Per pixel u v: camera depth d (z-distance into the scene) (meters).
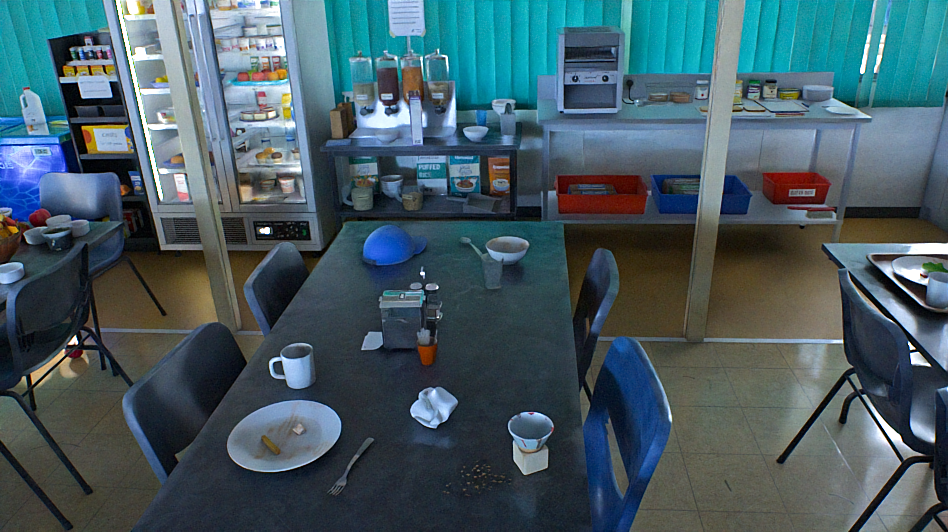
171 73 2.968
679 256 4.237
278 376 1.755
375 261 2.437
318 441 1.545
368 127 4.435
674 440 2.649
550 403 1.663
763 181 4.435
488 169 4.443
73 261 2.480
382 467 1.471
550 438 1.543
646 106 4.126
